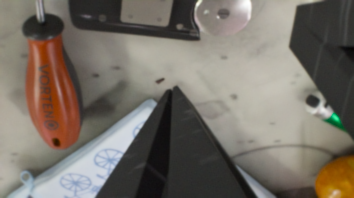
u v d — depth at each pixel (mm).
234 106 224
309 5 86
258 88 216
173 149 100
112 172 107
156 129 111
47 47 164
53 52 167
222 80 210
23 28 160
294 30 92
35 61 168
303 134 246
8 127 224
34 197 239
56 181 230
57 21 165
